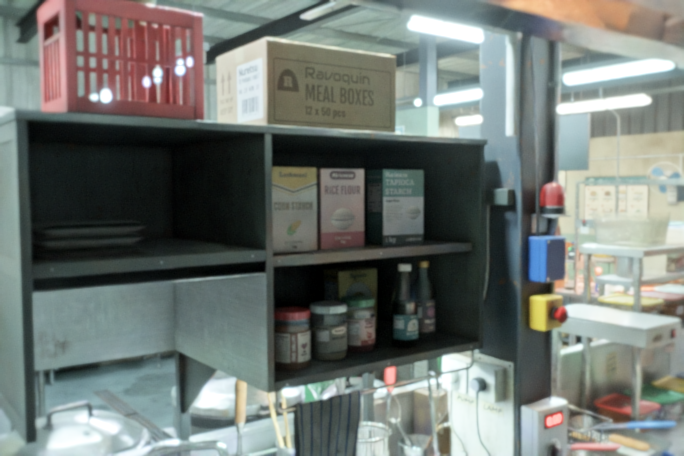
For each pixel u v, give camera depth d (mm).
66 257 1188
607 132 9567
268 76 1442
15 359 1128
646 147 9057
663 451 2353
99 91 1136
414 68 9088
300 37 7400
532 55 1622
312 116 1509
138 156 1641
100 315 1602
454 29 4034
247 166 1372
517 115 1641
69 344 1563
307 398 5064
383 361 1519
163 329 1698
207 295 1551
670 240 2805
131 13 1160
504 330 1700
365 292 1852
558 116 1686
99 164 1586
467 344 1682
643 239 2843
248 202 1374
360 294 1842
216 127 1242
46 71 1195
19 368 1103
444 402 2203
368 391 1505
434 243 1730
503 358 1706
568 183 10061
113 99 1148
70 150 1546
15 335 1120
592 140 9709
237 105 1559
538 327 1656
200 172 1556
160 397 6013
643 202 9102
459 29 4056
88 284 1224
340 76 1547
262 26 6532
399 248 1570
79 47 6888
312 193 1518
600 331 2360
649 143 9021
